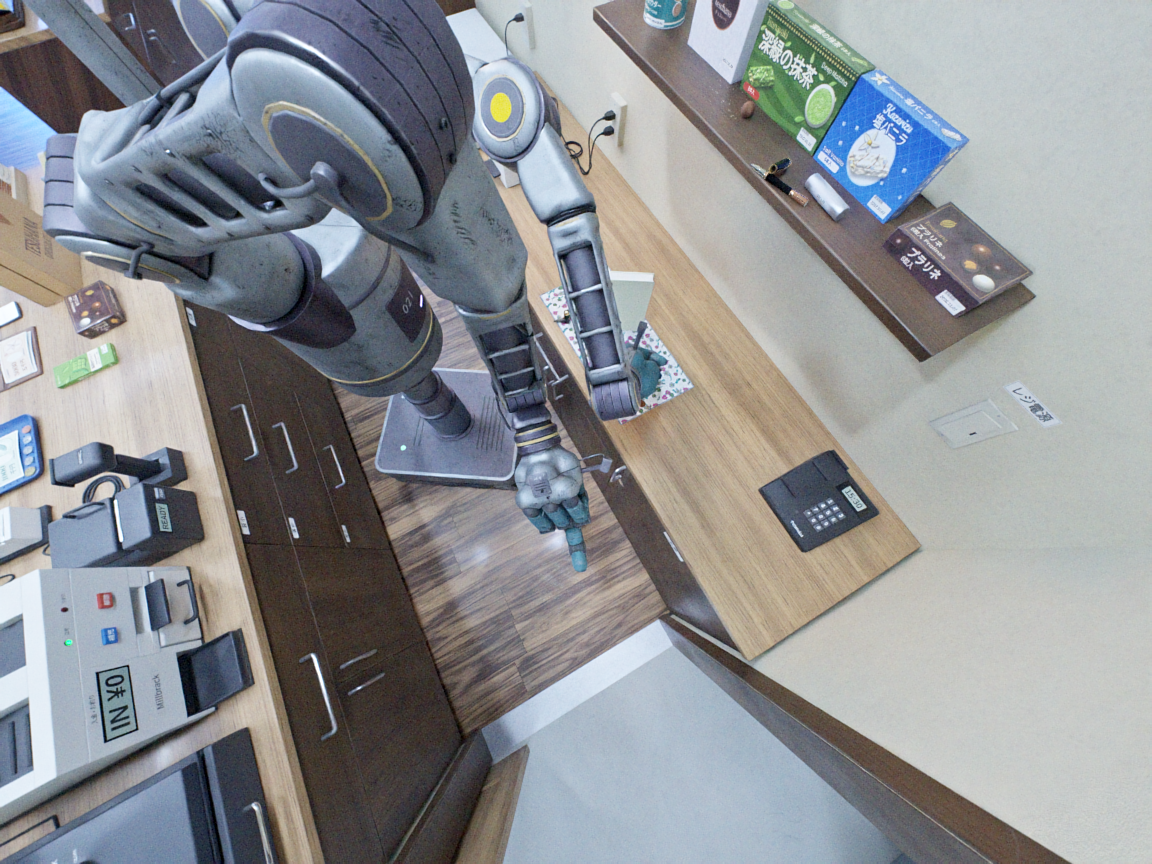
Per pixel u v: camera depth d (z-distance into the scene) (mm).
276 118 190
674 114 991
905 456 854
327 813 787
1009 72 473
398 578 1603
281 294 585
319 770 819
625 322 1084
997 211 541
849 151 582
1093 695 407
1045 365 572
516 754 1452
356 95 181
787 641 871
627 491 1207
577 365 1088
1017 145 495
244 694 791
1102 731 371
